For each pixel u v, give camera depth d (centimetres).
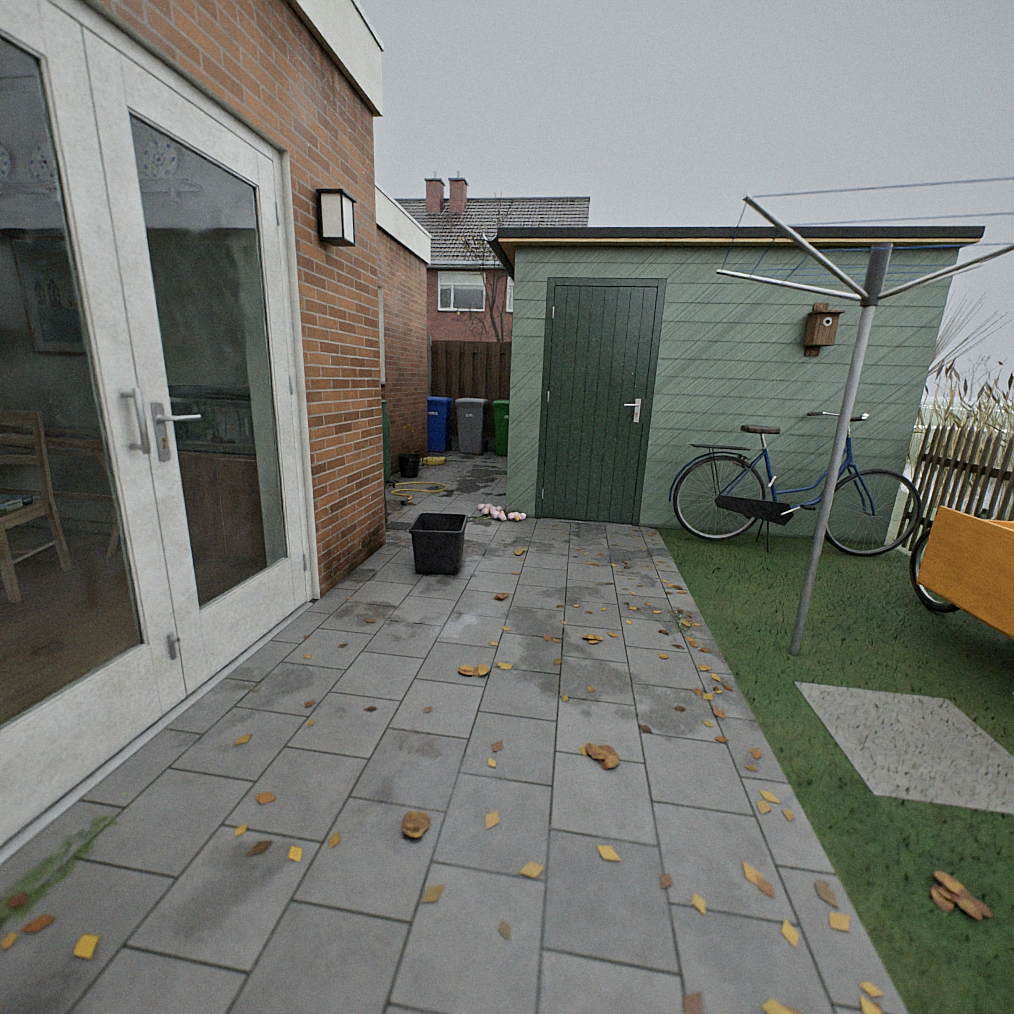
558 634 240.8
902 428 379.1
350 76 253.8
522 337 403.3
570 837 133.9
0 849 123.6
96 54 132.9
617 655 224.3
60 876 118.6
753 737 175.0
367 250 294.6
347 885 119.1
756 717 185.7
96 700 146.8
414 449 681.3
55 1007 94.6
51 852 124.4
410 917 112.6
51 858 122.8
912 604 289.0
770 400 387.9
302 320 232.2
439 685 197.5
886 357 368.3
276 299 217.9
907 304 357.6
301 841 129.8
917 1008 99.5
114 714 153.2
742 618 265.0
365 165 283.9
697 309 378.9
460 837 132.7
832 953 108.7
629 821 139.5
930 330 359.9
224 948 105.2
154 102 151.2
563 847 131.0
